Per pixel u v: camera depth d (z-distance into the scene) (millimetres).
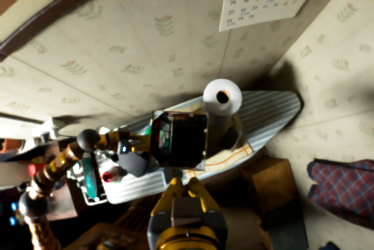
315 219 818
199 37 429
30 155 770
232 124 702
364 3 249
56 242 425
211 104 485
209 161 688
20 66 247
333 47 427
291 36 553
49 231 390
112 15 258
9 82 264
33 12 163
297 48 620
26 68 262
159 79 605
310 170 682
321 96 582
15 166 608
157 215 164
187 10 314
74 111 568
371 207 329
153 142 475
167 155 646
